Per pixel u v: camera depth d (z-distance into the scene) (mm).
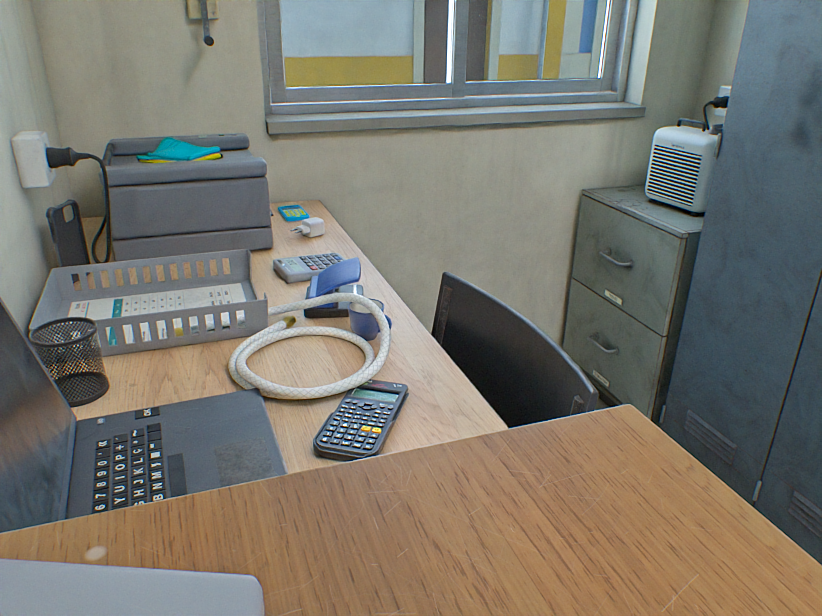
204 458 764
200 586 238
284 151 1810
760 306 1529
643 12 2062
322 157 1851
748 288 1555
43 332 898
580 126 2086
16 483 593
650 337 1917
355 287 1226
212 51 1652
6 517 551
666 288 1825
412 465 342
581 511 312
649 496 322
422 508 313
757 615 260
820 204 1351
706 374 1722
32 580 221
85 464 751
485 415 881
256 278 1310
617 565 282
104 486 716
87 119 1620
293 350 1040
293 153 1820
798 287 1426
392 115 1860
